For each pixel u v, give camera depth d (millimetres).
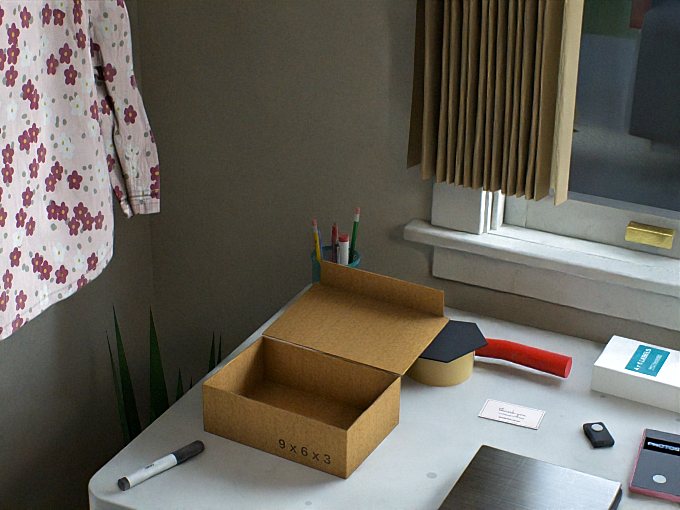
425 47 1963
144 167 1766
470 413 1878
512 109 1948
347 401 1882
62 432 2344
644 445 1789
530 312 2166
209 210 2391
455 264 2177
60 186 1642
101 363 2415
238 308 2453
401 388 1938
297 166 2263
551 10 1856
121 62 1689
